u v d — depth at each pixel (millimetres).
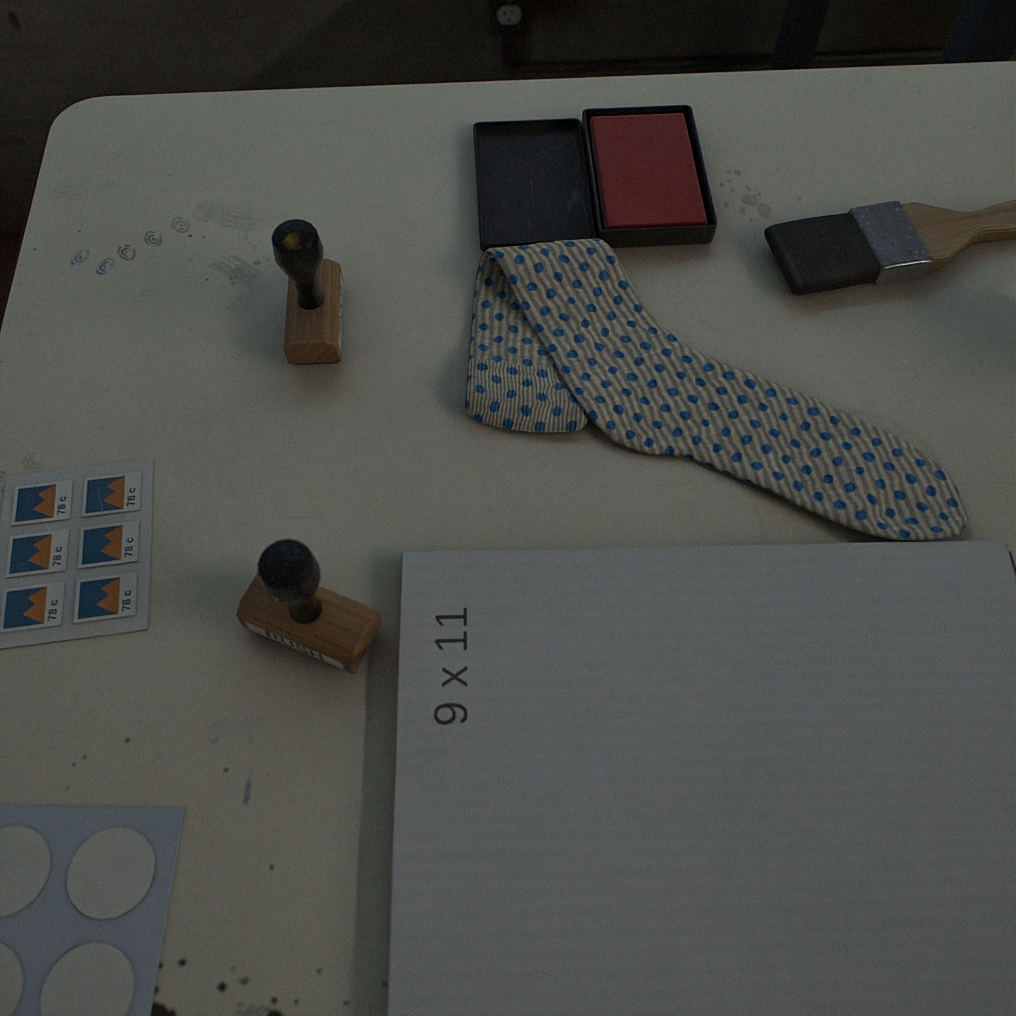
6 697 468
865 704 455
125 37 1479
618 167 622
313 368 562
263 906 422
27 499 518
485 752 444
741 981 399
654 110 648
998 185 633
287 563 416
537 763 442
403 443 537
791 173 639
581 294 575
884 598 481
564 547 506
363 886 426
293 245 507
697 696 457
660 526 512
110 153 648
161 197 628
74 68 1520
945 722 451
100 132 658
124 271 598
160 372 561
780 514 516
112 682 471
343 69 1548
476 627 474
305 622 459
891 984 398
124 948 413
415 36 1505
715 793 435
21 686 470
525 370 551
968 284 592
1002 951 404
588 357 557
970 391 554
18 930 417
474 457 533
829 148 650
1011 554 503
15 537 507
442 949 405
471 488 523
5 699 467
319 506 518
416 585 485
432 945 405
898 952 404
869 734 448
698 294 589
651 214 602
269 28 1480
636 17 1499
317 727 460
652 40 1535
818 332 575
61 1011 401
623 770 440
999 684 460
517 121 650
